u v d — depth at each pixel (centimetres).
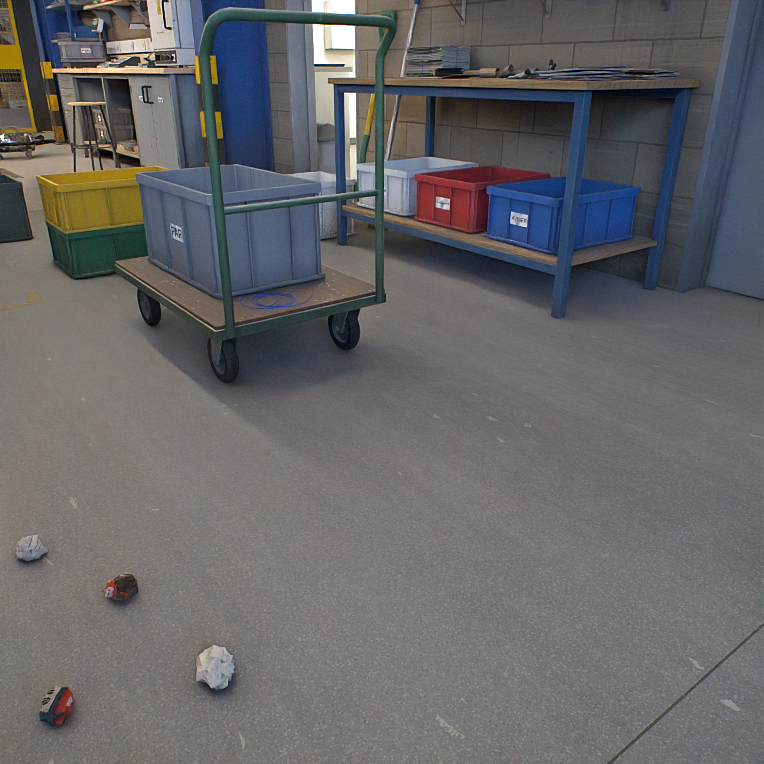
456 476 162.3
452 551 137.1
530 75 279.3
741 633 117.1
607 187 296.6
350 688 106.7
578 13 302.0
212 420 188.4
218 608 122.6
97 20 744.0
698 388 207.1
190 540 140.3
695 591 126.5
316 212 219.8
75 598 124.9
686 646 114.4
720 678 108.4
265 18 157.7
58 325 258.5
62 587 127.6
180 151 539.2
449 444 176.2
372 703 104.2
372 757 96.0
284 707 103.5
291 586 127.8
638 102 289.9
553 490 156.9
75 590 126.8
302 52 500.2
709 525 144.8
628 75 262.4
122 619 120.1
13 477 162.0
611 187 295.0
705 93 266.8
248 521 146.2
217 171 170.8
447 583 128.5
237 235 206.6
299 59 500.6
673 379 213.2
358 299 215.1
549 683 107.6
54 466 166.5
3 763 95.2
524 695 105.5
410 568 132.4
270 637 116.3
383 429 183.6
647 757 96.0
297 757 96.0
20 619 120.1
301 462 168.2
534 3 318.8
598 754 96.4
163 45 529.6
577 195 246.8
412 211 339.5
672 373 217.4
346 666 110.6
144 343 241.4
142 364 224.2
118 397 201.6
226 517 147.5
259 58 525.4
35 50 1014.9
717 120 267.0
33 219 442.1
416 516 147.8
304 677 108.6
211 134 166.9
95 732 99.6
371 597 125.1
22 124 1037.7
